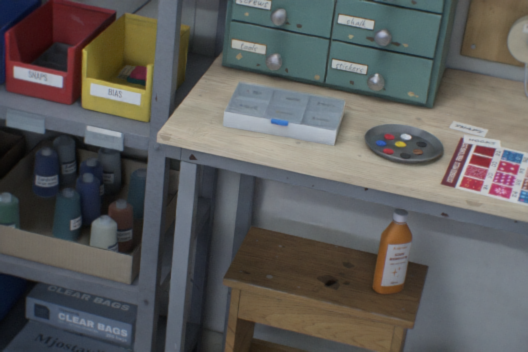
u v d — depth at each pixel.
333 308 2.585
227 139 2.217
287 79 2.486
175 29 2.261
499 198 2.129
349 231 2.894
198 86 2.408
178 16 2.262
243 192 2.841
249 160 2.185
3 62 2.487
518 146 2.325
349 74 2.432
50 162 2.785
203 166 2.917
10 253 2.604
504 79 2.612
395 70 2.404
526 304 2.860
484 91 2.542
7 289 2.993
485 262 2.840
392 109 2.412
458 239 2.832
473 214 2.135
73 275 2.569
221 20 2.719
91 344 2.859
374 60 2.406
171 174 2.887
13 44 2.471
